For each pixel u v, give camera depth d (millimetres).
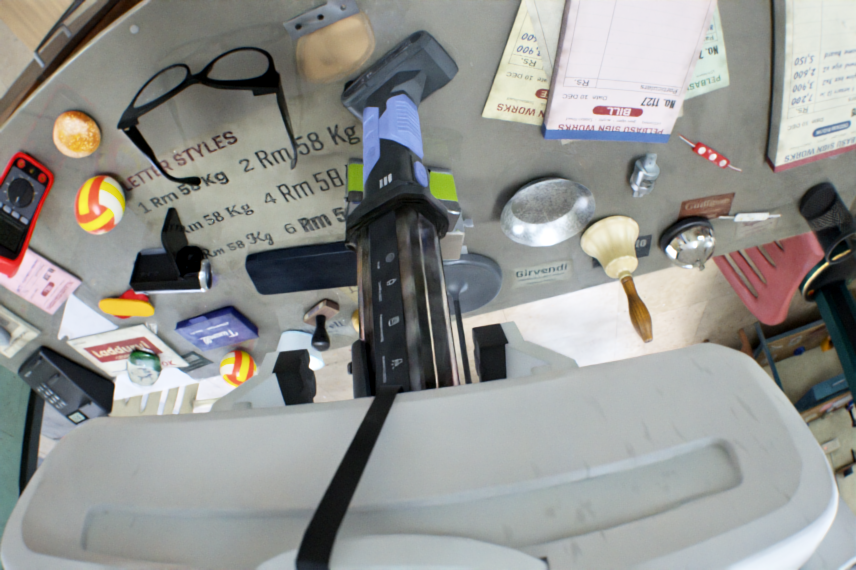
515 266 681
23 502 74
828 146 472
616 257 595
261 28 343
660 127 462
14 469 1273
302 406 120
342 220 563
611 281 743
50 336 676
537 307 2494
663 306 2664
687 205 603
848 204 622
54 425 3399
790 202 611
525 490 91
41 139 363
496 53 400
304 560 60
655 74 403
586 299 2487
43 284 546
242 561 77
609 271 609
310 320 701
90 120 359
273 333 755
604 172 542
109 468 96
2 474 1195
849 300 2146
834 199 551
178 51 340
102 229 418
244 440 107
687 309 2739
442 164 510
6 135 337
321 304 681
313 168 490
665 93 423
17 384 1425
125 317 649
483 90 434
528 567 67
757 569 62
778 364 3398
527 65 407
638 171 510
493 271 655
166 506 87
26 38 342
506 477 92
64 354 733
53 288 559
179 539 81
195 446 105
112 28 296
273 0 323
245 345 777
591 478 92
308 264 593
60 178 415
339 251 581
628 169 540
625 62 392
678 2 332
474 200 562
